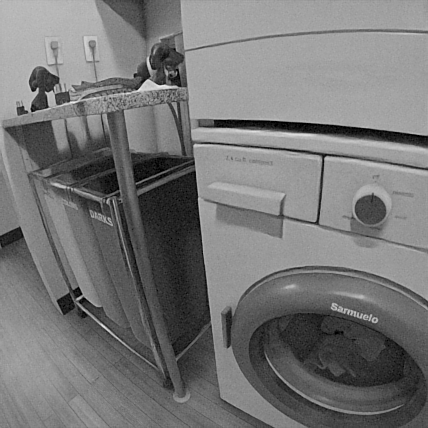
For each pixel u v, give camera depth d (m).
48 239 0.965
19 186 0.918
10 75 0.791
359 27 0.241
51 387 0.808
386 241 0.316
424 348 0.277
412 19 0.205
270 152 0.367
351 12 0.239
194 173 0.772
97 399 0.784
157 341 0.798
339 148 0.309
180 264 0.807
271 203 0.365
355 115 0.286
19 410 0.698
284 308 0.399
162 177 0.672
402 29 0.216
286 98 0.328
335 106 0.296
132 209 0.506
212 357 0.954
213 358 0.949
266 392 0.530
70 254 0.944
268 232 0.423
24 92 0.853
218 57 0.360
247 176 0.403
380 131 0.353
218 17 0.332
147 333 0.694
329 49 0.273
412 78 0.232
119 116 0.437
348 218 0.332
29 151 0.925
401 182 0.276
